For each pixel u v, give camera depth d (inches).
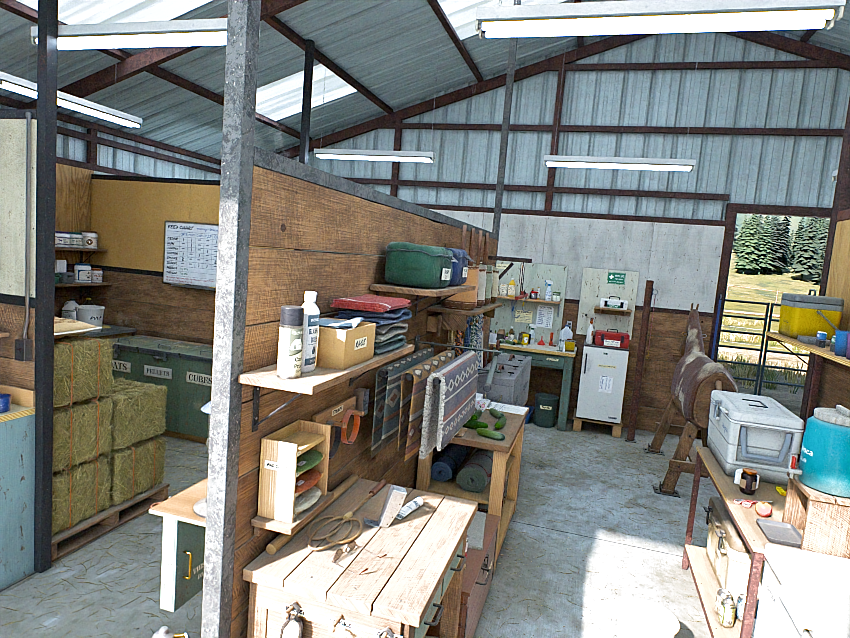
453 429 101.76
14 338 116.81
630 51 259.64
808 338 112.09
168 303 226.98
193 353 202.93
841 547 87.44
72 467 129.65
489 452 148.36
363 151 219.44
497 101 277.22
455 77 270.83
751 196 249.24
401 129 291.02
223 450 62.73
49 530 120.64
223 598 65.08
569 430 257.44
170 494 161.30
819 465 89.00
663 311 260.88
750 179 249.02
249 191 61.37
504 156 209.82
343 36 208.91
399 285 101.32
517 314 279.47
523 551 145.59
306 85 202.54
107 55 186.36
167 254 224.44
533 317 277.38
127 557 128.35
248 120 59.85
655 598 129.32
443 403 94.11
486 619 116.72
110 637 102.70
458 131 284.02
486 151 280.88
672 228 257.17
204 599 65.09
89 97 210.68
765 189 247.50
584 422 272.95
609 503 180.13
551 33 87.79
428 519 84.73
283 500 68.60
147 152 259.92
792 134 241.04
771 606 82.08
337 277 84.79
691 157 254.94
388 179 293.79
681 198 256.72
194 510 84.21
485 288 141.02
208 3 173.17
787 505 97.63
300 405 77.87
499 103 277.03
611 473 207.04
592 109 265.30
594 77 263.74
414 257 95.12
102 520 140.25
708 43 249.49
